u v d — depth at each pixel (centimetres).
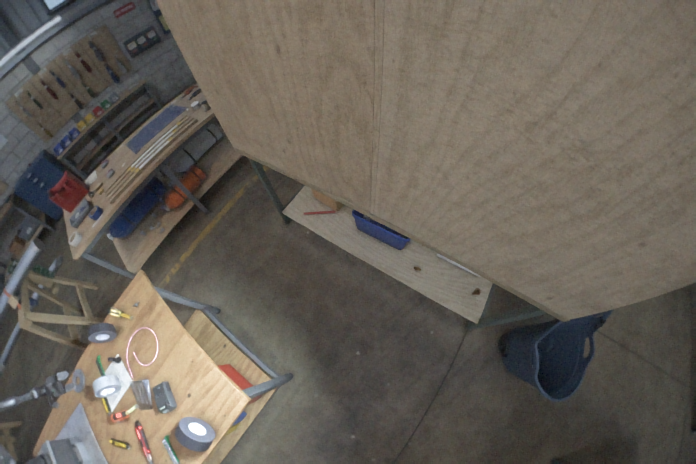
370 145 58.7
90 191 131.4
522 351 102.9
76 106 225.5
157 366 72.0
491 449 96.8
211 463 89.5
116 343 76.5
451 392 121.0
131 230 182.5
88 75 219.1
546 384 97.0
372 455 106.3
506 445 95.9
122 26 222.6
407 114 44.4
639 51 11.5
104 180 139.7
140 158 141.4
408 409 119.3
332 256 177.0
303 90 55.2
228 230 197.5
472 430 106.0
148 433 57.4
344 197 90.5
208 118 159.7
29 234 197.2
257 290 167.9
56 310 164.6
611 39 13.2
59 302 136.1
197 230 200.9
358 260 173.6
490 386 118.5
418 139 48.0
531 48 21.4
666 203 18.7
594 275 40.1
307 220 171.6
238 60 57.5
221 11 43.6
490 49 25.2
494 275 69.7
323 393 129.1
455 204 56.8
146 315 83.4
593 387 99.0
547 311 63.8
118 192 124.7
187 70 370.7
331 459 106.6
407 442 108.7
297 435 115.7
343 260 174.7
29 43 117.4
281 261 178.4
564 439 86.7
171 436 57.8
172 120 165.9
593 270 39.5
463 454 98.8
